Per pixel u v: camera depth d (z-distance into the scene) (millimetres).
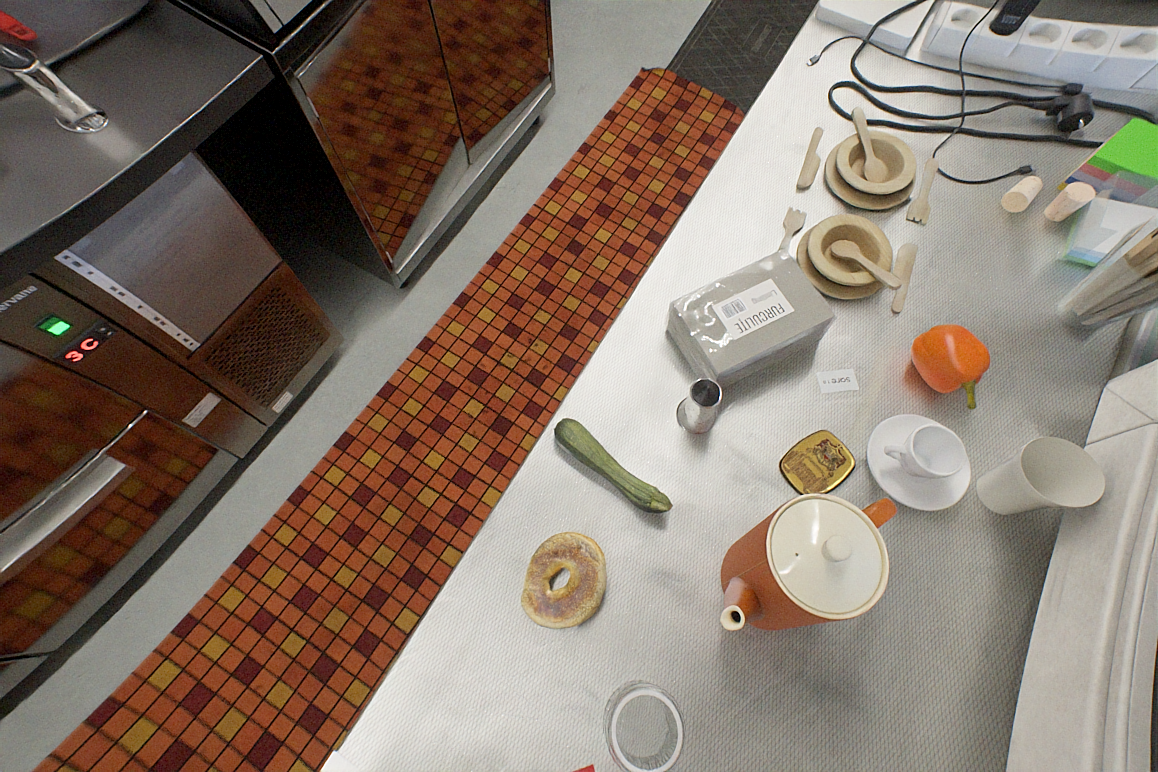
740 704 705
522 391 1677
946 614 747
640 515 783
